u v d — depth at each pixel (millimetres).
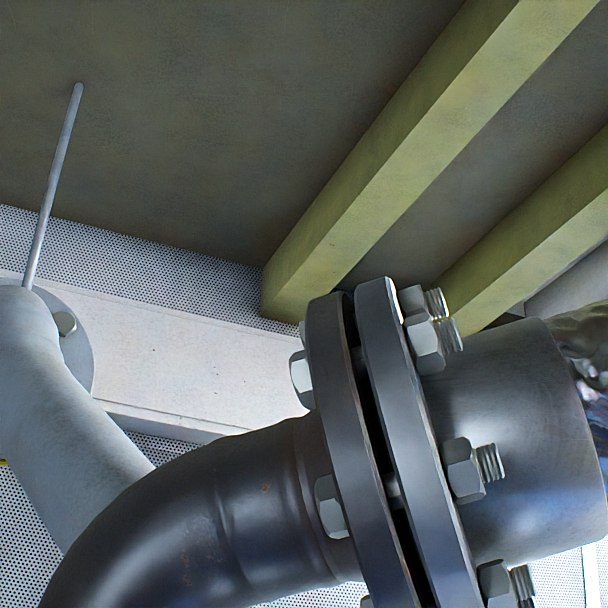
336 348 338
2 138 930
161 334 989
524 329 371
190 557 369
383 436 339
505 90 731
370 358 328
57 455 457
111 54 811
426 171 841
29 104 878
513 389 345
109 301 985
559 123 877
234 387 995
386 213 909
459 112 760
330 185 977
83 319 955
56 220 1070
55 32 783
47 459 459
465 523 340
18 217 1048
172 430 962
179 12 761
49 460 458
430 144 803
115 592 365
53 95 865
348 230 940
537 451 333
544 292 1175
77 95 837
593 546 1174
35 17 765
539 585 1106
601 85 820
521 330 371
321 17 763
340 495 307
